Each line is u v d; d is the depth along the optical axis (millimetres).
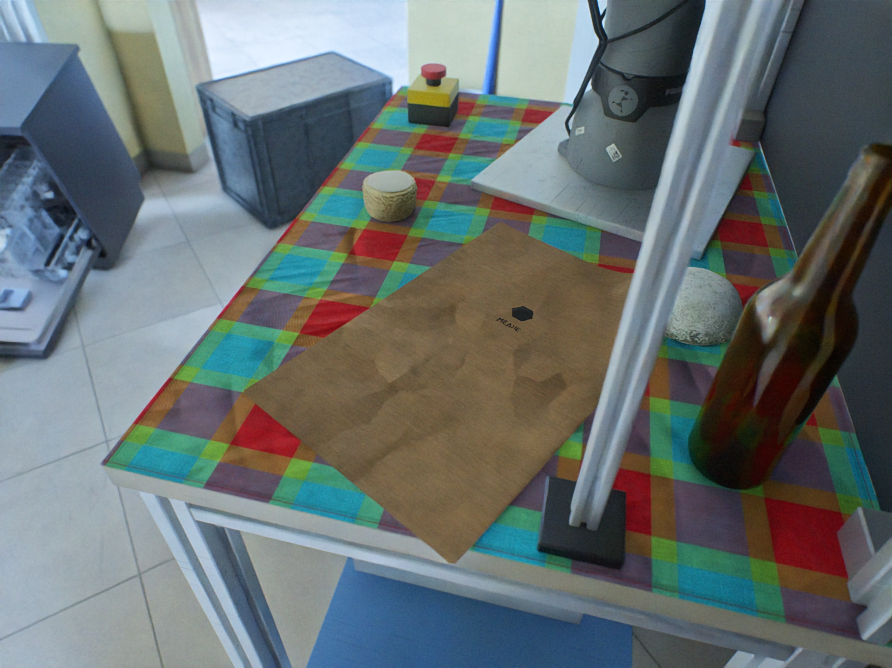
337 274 684
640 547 445
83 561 1309
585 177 828
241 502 477
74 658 1165
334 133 2246
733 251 731
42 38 2009
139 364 1748
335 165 2324
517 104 1053
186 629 1208
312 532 514
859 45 653
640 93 738
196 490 481
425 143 934
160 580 1281
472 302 650
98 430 1570
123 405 1634
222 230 2270
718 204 785
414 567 500
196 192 2473
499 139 949
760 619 411
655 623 467
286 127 2093
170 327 1867
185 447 505
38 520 1379
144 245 2189
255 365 577
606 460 396
